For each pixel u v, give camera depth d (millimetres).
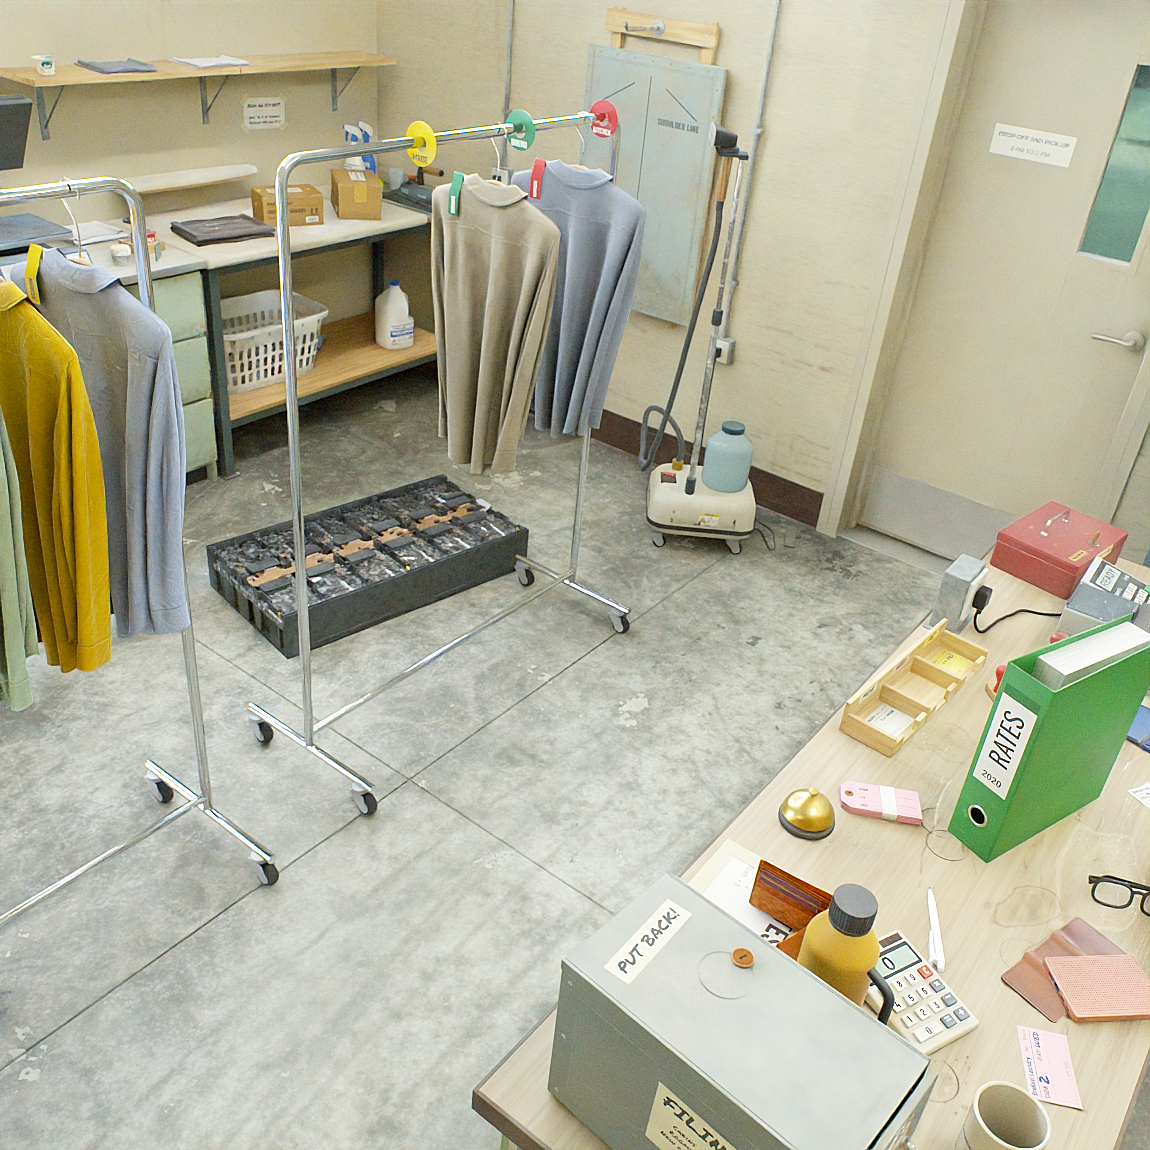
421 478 4473
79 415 1760
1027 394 3842
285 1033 2294
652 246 4307
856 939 1175
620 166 4261
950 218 3779
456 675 3381
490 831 2836
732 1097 1012
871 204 3774
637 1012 1081
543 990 2439
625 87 4120
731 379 4378
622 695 3369
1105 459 3762
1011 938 1495
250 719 3014
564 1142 1196
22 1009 2288
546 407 3258
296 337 4736
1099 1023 1389
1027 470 3941
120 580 2188
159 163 4245
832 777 1744
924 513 4248
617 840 2848
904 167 3648
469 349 2890
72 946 2430
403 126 4936
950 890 1560
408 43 4743
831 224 3887
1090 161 3454
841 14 3601
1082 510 3875
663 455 4722
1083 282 3597
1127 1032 1381
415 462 4591
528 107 4487
